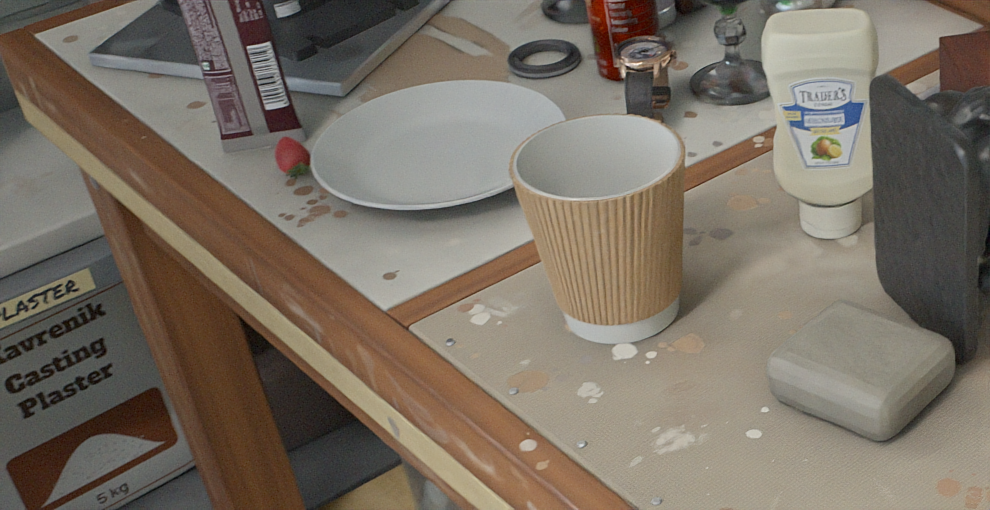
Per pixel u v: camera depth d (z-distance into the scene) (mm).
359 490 1812
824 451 941
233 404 1590
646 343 1023
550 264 990
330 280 1086
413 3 1366
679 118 1239
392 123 1225
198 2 1139
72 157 1366
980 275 979
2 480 1734
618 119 1016
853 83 1037
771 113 1241
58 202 1573
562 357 1014
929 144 931
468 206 1151
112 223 1453
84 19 1392
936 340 961
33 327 1690
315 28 1321
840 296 1057
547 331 1035
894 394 928
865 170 1078
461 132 1221
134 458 1840
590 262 972
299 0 1335
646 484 922
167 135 1237
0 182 1604
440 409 993
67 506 1803
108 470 1822
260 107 1194
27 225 1543
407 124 1228
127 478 1844
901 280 1028
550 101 1222
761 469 930
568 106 1257
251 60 1173
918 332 966
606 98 1266
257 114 1197
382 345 1030
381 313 1056
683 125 1231
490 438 958
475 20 1374
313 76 1278
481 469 990
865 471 927
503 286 1075
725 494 914
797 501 909
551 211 951
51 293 1534
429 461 1054
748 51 1320
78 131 1312
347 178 1164
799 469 929
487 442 961
